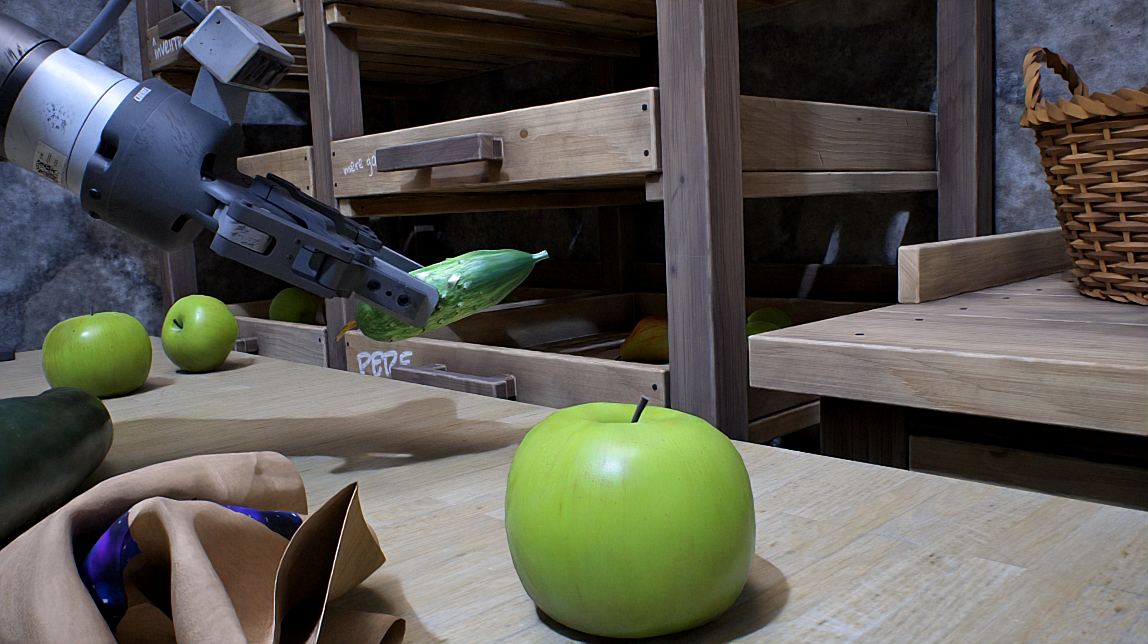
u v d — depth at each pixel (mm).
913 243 1145
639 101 721
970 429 535
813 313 1191
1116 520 359
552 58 1367
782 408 859
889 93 1147
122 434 595
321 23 1057
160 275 1629
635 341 1082
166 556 249
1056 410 461
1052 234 910
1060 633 270
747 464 463
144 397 724
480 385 842
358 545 284
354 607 313
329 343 1128
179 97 444
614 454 268
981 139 1018
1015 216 1052
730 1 696
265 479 321
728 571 270
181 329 826
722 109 696
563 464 272
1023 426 512
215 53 411
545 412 605
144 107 428
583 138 770
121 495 258
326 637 273
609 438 273
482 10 1151
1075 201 686
